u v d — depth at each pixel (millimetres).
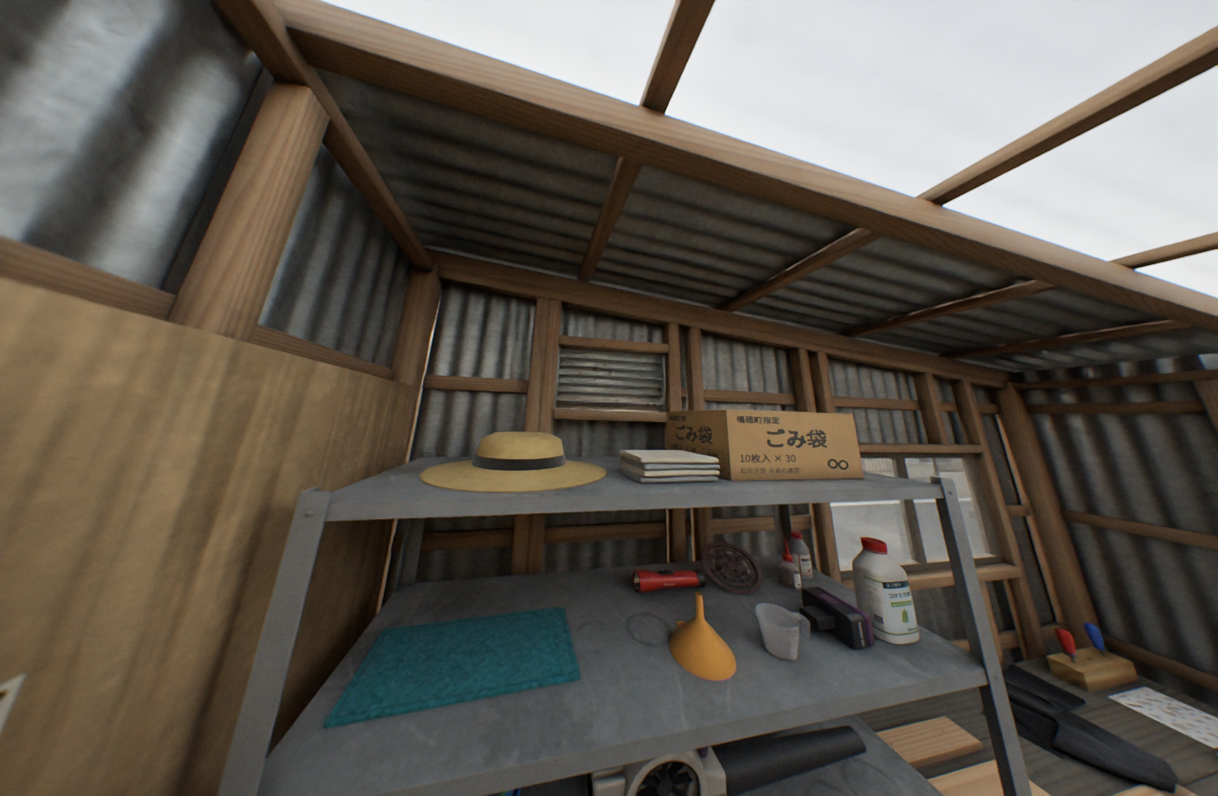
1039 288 791
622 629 588
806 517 1070
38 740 216
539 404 917
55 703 222
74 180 257
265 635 333
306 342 506
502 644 537
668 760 511
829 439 659
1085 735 785
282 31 362
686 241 834
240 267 339
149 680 280
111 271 290
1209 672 980
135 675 269
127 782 271
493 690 447
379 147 646
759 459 611
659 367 1095
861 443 1168
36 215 240
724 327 1136
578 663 504
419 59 394
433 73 397
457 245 1003
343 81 528
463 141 606
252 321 359
